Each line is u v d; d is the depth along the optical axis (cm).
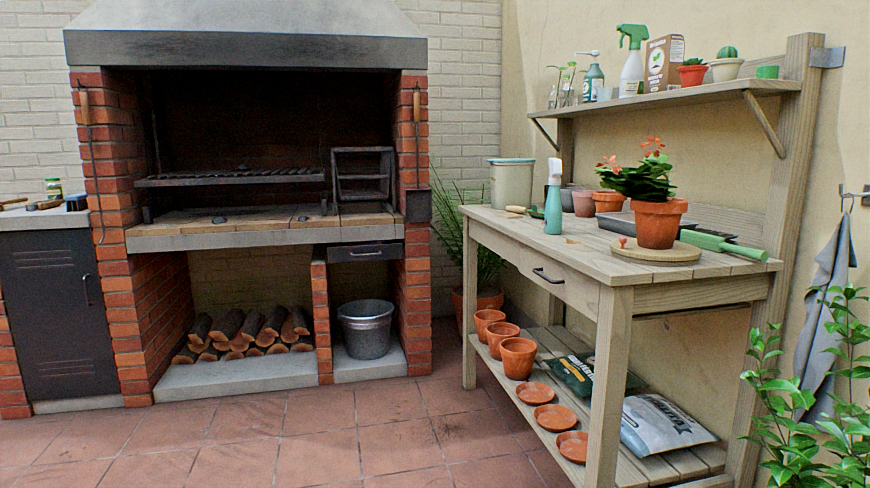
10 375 179.1
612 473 101.2
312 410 192.9
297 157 250.5
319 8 183.6
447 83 268.8
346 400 200.7
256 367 216.6
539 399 148.7
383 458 162.5
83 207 179.8
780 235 98.6
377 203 253.9
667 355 146.6
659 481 112.2
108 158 171.8
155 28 166.6
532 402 144.3
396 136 213.6
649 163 88.8
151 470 155.0
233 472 154.9
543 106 223.2
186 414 189.3
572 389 147.8
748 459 111.1
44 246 173.0
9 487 144.4
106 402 192.2
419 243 208.1
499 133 282.4
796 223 98.5
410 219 201.6
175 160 236.6
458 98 272.2
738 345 119.1
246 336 223.2
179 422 183.5
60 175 232.5
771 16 103.8
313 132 249.6
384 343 226.4
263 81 238.5
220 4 175.3
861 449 58.4
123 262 180.6
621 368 95.4
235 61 175.0
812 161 97.0
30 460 158.1
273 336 229.9
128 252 180.3
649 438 118.7
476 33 266.5
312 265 200.5
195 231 184.8
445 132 274.7
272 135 244.8
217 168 241.8
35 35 216.9
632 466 116.8
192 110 233.3
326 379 213.1
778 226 99.0
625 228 126.3
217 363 220.5
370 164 259.7
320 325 207.0
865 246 87.4
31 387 182.3
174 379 204.7
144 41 166.3
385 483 150.1
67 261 176.0
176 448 167.2
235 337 229.0
